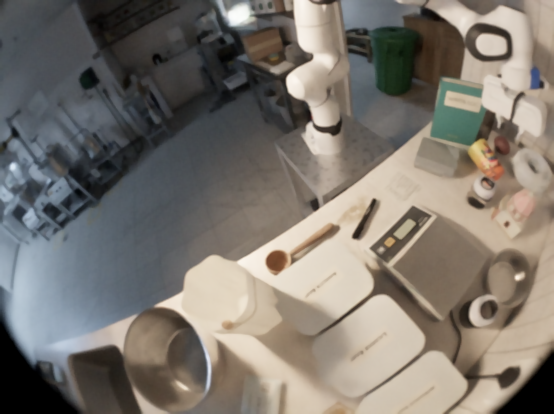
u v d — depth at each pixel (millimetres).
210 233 1667
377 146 864
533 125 272
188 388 297
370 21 3032
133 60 3255
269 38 1698
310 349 353
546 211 329
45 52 1644
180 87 3611
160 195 2155
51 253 1870
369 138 908
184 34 3523
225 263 364
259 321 317
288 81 681
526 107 277
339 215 578
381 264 423
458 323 287
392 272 394
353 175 796
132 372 248
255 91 2297
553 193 343
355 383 217
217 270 371
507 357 118
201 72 3671
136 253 1659
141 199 2192
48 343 771
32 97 1779
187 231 1730
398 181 597
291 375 315
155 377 283
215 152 2435
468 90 486
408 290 358
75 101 2354
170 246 1650
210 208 1859
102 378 365
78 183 2123
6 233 1888
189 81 3643
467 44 317
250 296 285
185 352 374
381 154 829
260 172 2025
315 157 910
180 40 3214
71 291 1386
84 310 1221
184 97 3752
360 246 499
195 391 292
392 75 2202
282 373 322
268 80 1585
